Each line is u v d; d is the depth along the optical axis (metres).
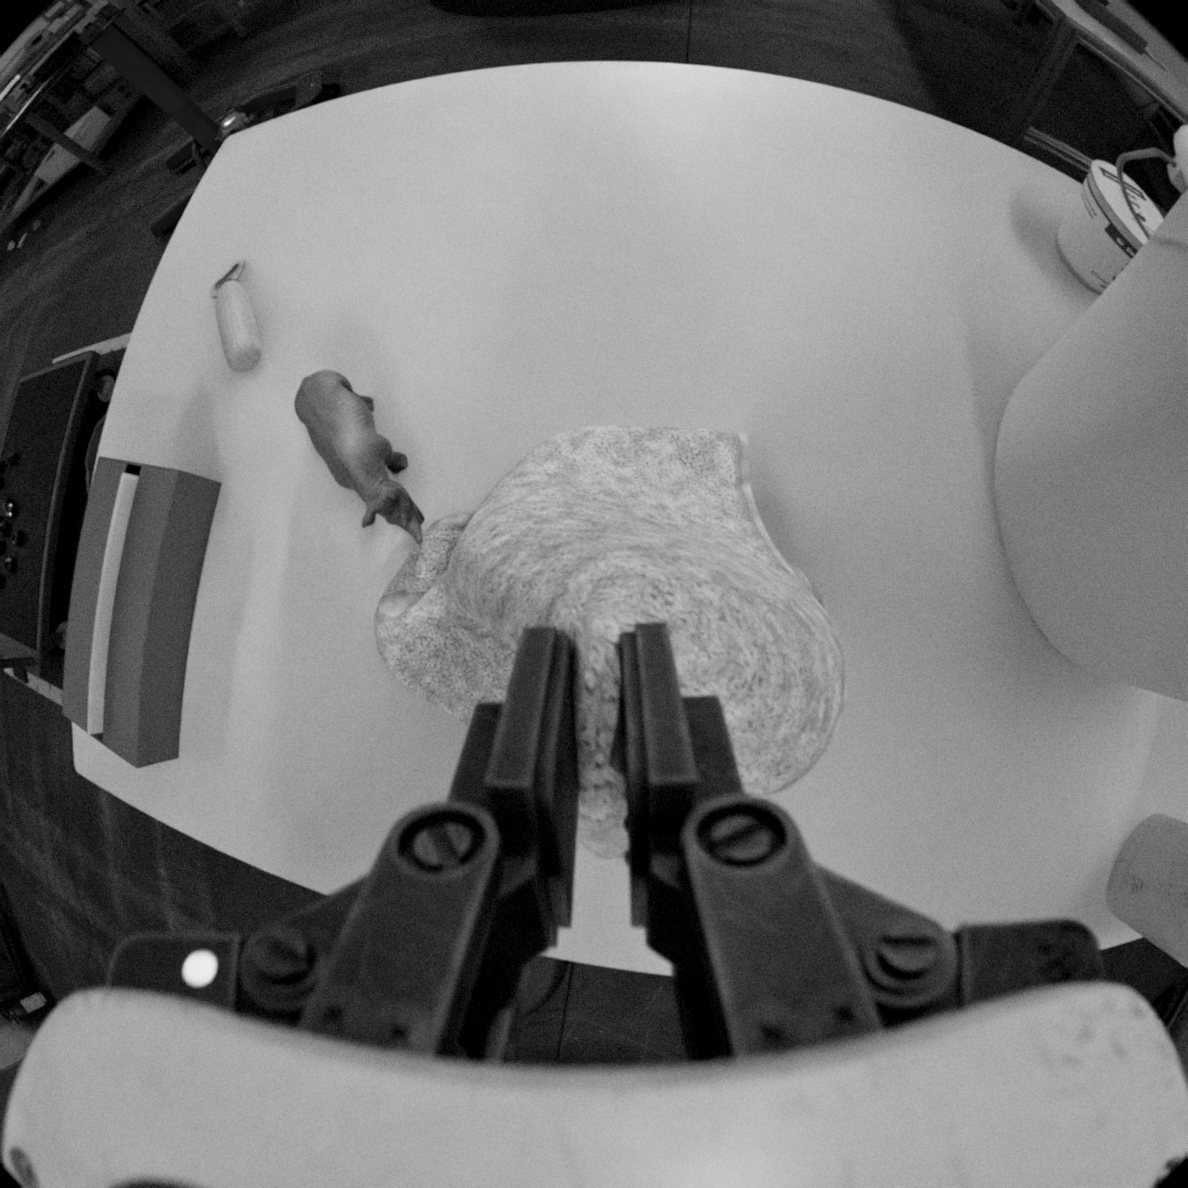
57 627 1.184
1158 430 0.133
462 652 0.325
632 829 0.066
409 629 0.317
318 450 0.322
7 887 1.399
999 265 0.312
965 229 0.316
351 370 0.370
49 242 1.477
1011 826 0.306
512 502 0.239
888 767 0.320
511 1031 0.058
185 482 0.342
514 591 0.148
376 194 0.375
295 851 0.367
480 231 0.361
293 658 0.369
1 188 1.934
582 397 0.349
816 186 0.332
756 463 0.335
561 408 0.350
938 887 0.312
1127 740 0.293
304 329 0.377
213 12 1.088
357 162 0.380
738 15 1.078
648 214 0.347
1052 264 0.305
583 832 0.154
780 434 0.333
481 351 0.358
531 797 0.063
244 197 0.396
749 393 0.336
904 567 0.322
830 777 0.325
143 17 0.756
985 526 0.315
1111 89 0.833
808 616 0.198
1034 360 0.309
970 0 0.938
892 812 0.319
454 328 0.361
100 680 0.335
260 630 0.373
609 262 0.349
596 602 0.107
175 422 0.392
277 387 0.378
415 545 0.359
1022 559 0.281
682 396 0.341
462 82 0.371
